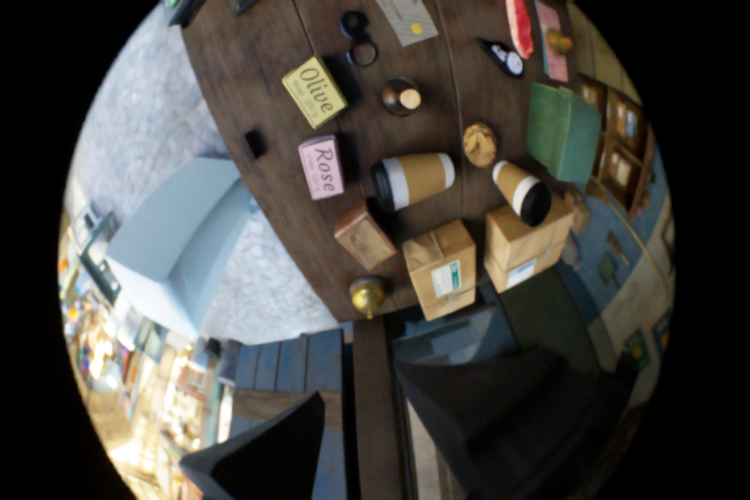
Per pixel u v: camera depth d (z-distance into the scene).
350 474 0.332
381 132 0.229
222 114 0.173
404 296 0.469
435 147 0.244
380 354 0.448
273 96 0.178
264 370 0.513
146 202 0.470
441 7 0.104
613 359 0.527
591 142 0.115
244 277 1.617
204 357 2.439
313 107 0.178
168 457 1.270
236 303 1.884
